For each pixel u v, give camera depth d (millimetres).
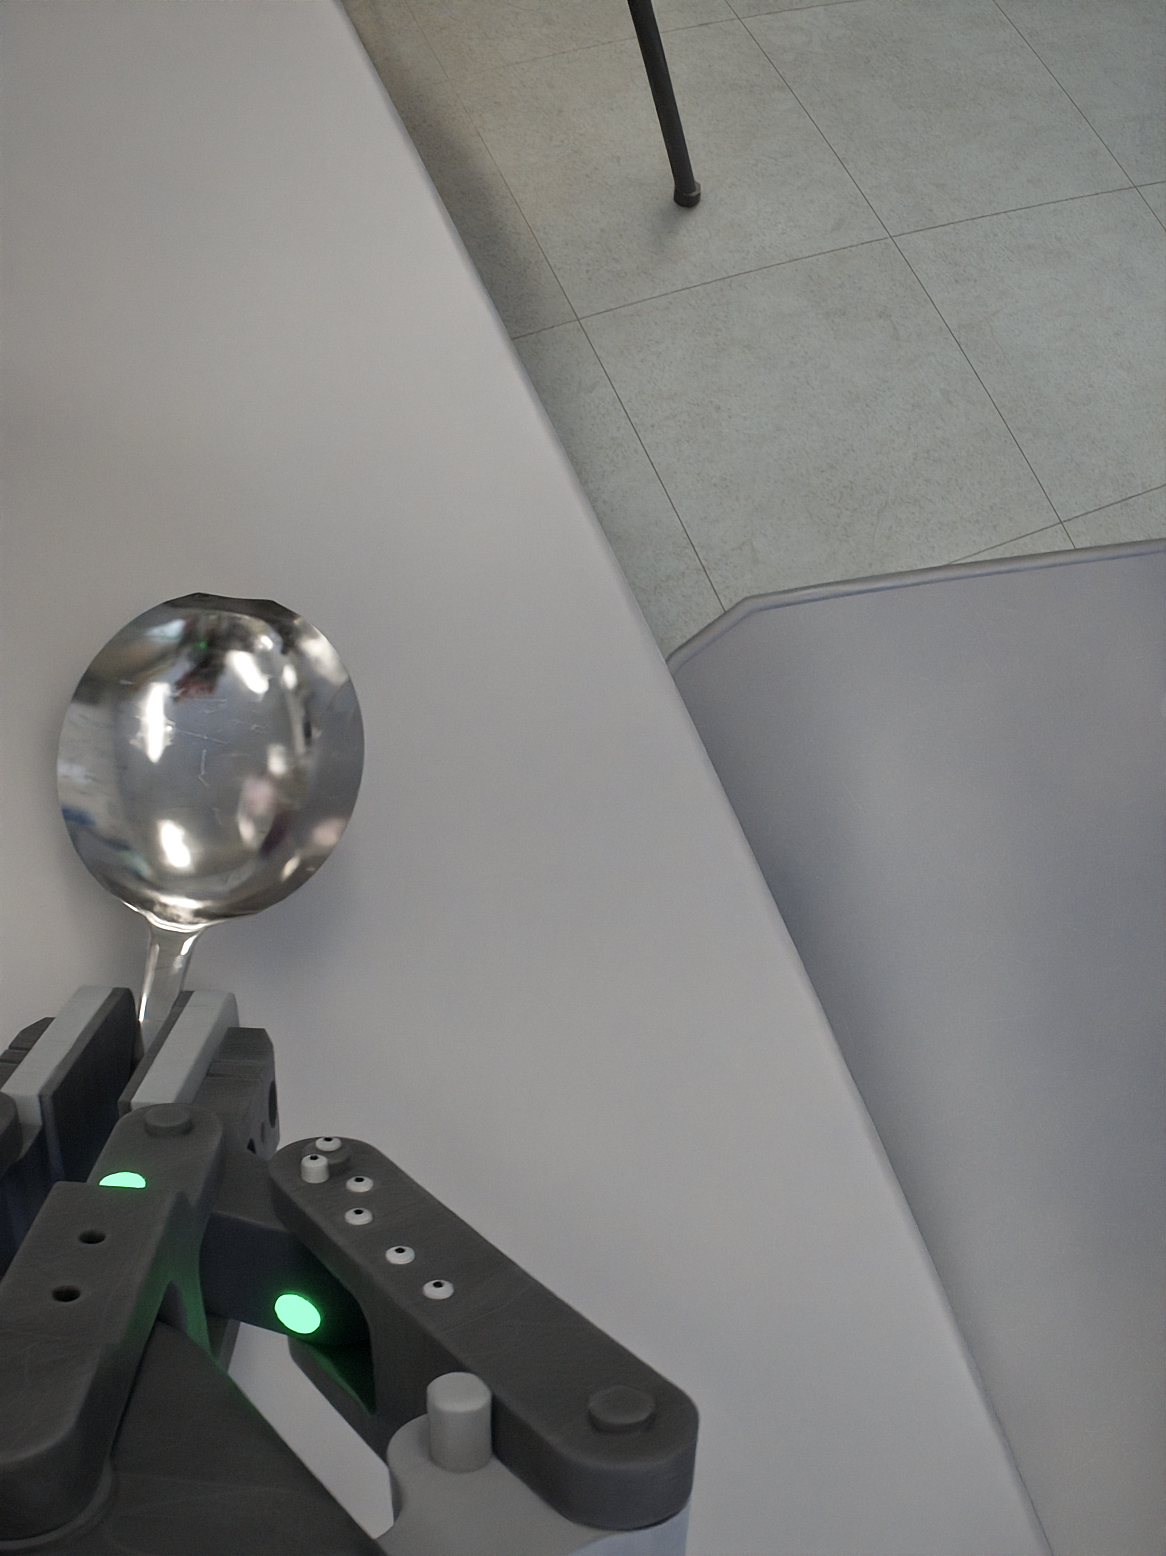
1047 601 504
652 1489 88
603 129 1118
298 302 220
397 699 203
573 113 1121
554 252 1076
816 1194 190
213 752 196
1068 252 1133
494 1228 185
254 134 229
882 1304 186
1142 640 511
